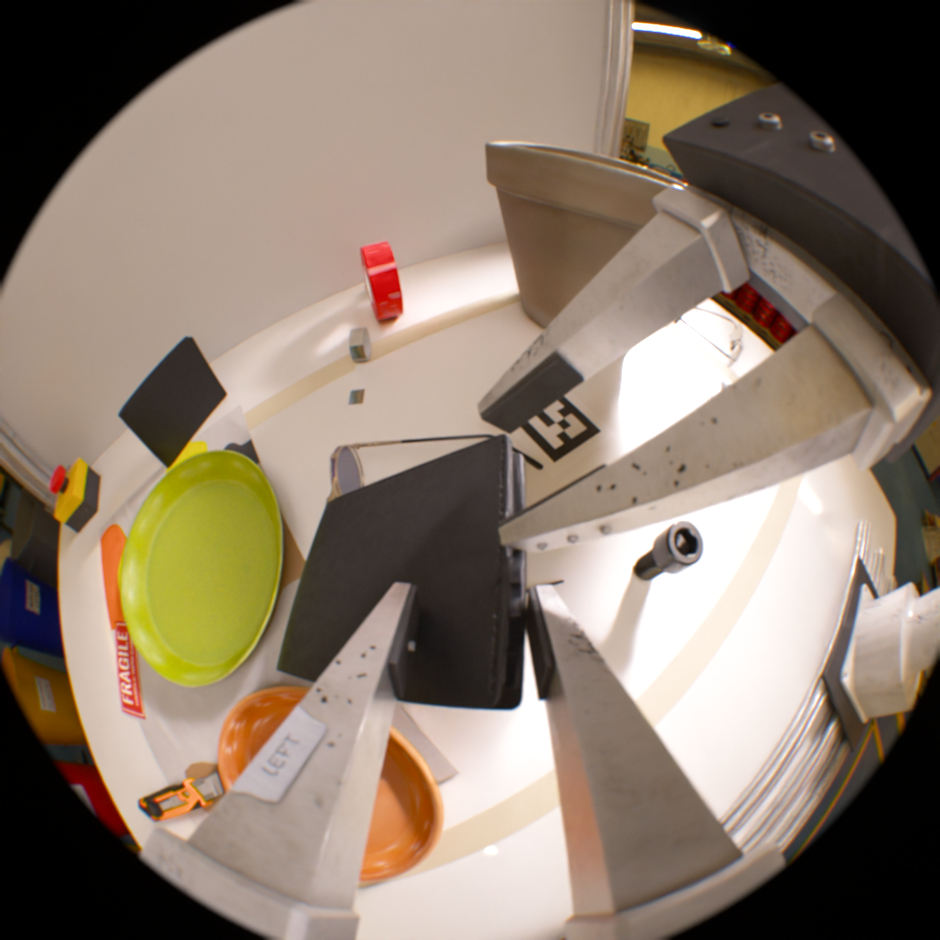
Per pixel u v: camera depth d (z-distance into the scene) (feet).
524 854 0.380
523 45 0.540
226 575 0.700
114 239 0.444
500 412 0.343
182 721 0.480
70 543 0.694
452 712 0.590
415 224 1.328
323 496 0.847
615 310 0.251
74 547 0.689
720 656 0.604
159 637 0.574
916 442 4.020
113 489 0.847
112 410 0.895
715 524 0.795
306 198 0.922
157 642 0.557
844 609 0.556
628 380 1.072
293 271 1.163
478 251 1.608
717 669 0.588
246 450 0.920
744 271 0.194
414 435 0.944
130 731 0.397
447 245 1.531
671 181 0.766
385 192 1.100
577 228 0.702
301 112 0.566
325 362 1.120
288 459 0.907
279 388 1.062
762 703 0.504
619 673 0.618
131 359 0.850
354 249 1.263
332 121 0.673
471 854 0.385
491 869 0.355
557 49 0.571
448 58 0.563
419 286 1.385
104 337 0.673
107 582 0.645
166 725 0.456
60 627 1.632
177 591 0.660
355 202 1.067
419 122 0.851
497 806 0.464
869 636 0.362
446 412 0.986
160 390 0.756
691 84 5.361
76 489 0.663
